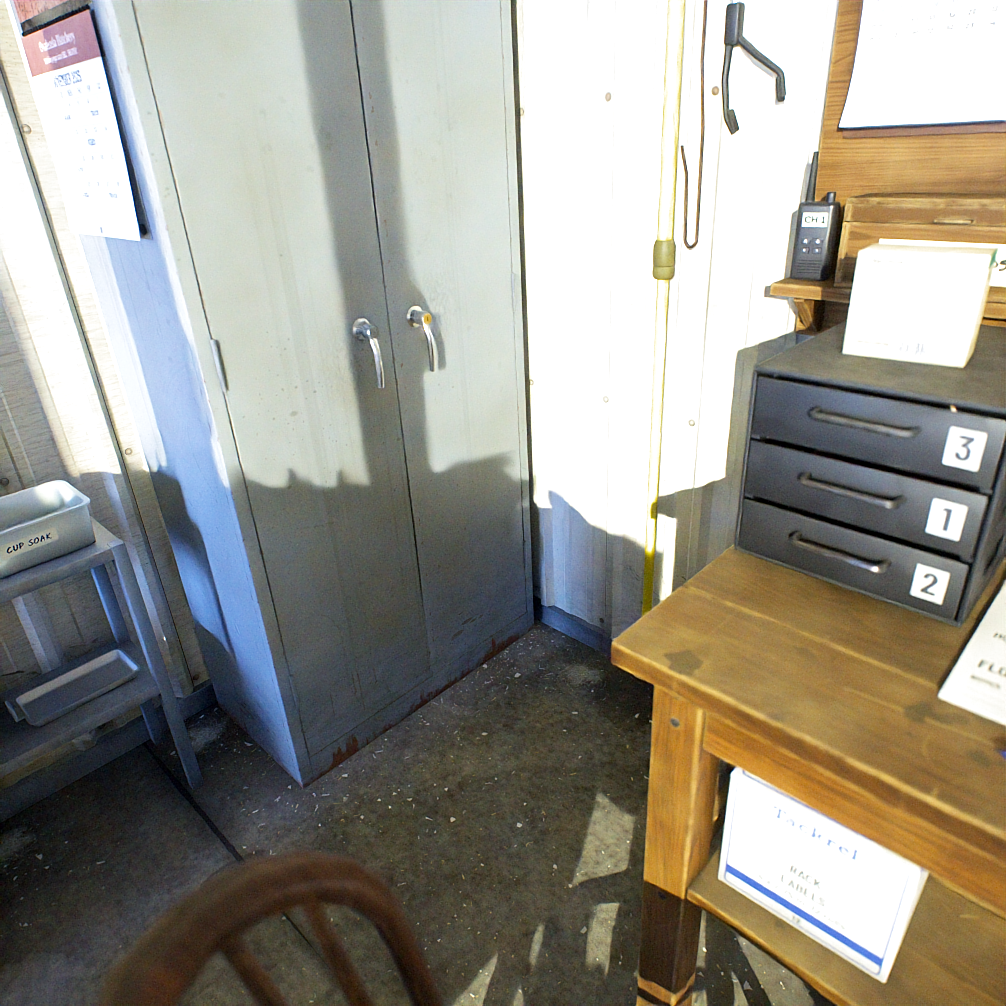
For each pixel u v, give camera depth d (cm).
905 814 60.1
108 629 160.8
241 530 128.6
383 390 142.9
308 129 117.0
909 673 71.3
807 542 85.0
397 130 128.9
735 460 147.2
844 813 69.7
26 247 130.2
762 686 70.5
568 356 168.3
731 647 76.1
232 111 107.8
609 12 132.3
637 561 176.2
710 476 152.4
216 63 104.4
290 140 115.4
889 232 100.7
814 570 85.7
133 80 97.5
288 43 111.0
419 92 130.0
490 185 148.2
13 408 135.8
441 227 142.1
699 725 78.1
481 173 145.6
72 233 134.8
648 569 166.0
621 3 128.3
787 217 123.5
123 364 139.9
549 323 169.0
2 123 121.5
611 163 143.0
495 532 180.9
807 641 76.4
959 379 74.4
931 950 82.3
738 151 124.6
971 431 68.8
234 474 124.6
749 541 90.6
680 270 140.5
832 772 63.7
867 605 81.6
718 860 93.6
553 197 155.5
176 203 105.7
